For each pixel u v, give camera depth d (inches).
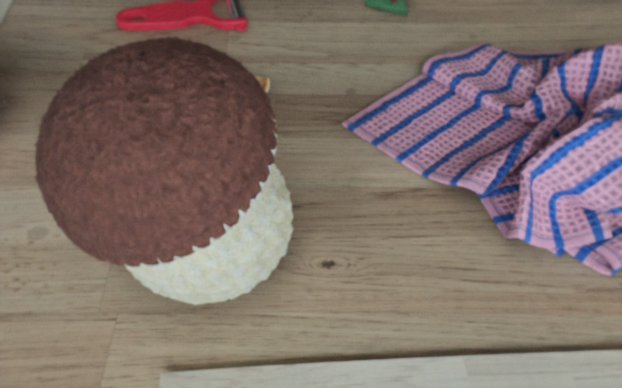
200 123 15.70
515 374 17.96
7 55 27.90
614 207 20.63
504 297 20.07
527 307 19.85
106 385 18.11
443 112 25.60
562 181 20.93
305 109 25.87
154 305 19.80
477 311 19.73
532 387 17.72
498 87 26.10
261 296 20.02
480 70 26.67
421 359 18.21
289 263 20.85
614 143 20.73
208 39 28.92
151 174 15.40
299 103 26.11
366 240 21.50
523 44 28.76
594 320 19.59
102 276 20.50
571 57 24.92
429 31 29.43
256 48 28.53
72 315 19.57
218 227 16.04
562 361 18.24
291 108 25.91
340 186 23.11
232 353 18.74
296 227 21.85
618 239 20.82
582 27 29.56
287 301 19.90
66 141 16.00
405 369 18.01
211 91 16.08
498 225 21.84
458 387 17.68
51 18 29.75
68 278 20.45
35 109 25.68
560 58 26.73
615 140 20.76
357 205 22.52
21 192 22.81
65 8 30.30
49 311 19.67
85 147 15.70
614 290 20.30
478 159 23.28
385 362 18.14
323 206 22.48
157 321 19.43
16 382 18.20
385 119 25.32
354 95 26.46
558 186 21.10
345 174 23.50
